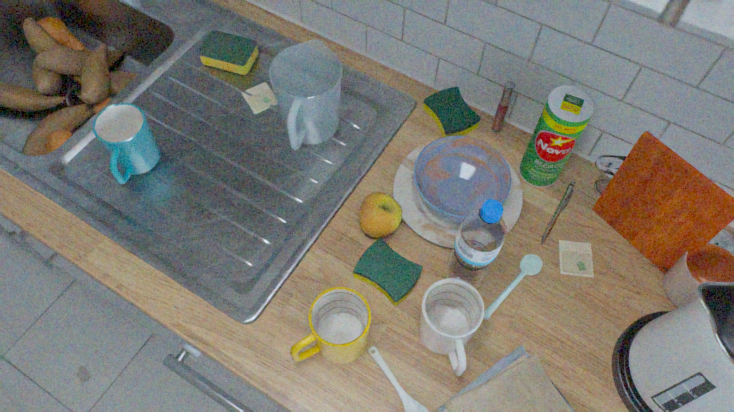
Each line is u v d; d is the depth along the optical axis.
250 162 1.001
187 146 1.017
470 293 0.792
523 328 0.851
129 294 0.875
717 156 0.855
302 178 0.985
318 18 1.120
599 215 0.945
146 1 1.192
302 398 0.800
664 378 0.719
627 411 0.793
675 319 0.712
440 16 0.945
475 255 0.767
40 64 1.200
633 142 0.922
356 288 0.881
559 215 0.947
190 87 1.081
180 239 0.926
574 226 0.936
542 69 0.912
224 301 0.867
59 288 1.847
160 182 0.980
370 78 1.088
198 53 1.129
